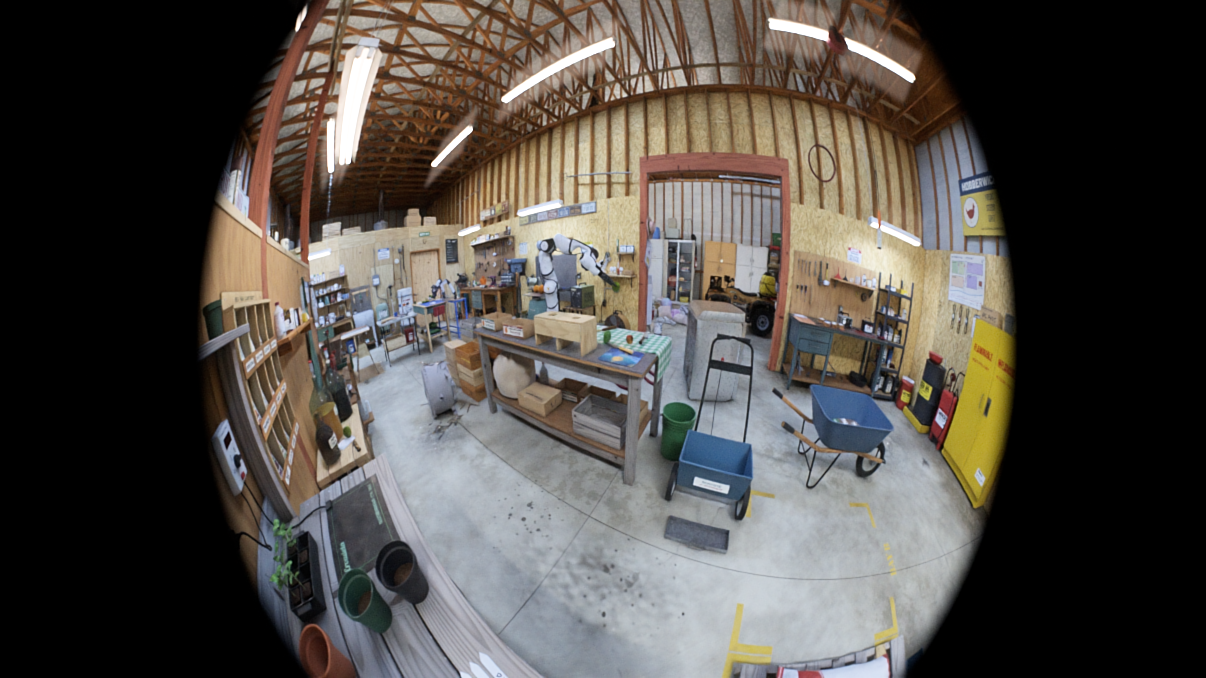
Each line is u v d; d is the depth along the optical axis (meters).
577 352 1.691
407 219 4.977
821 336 2.436
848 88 1.195
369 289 4.224
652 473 1.805
